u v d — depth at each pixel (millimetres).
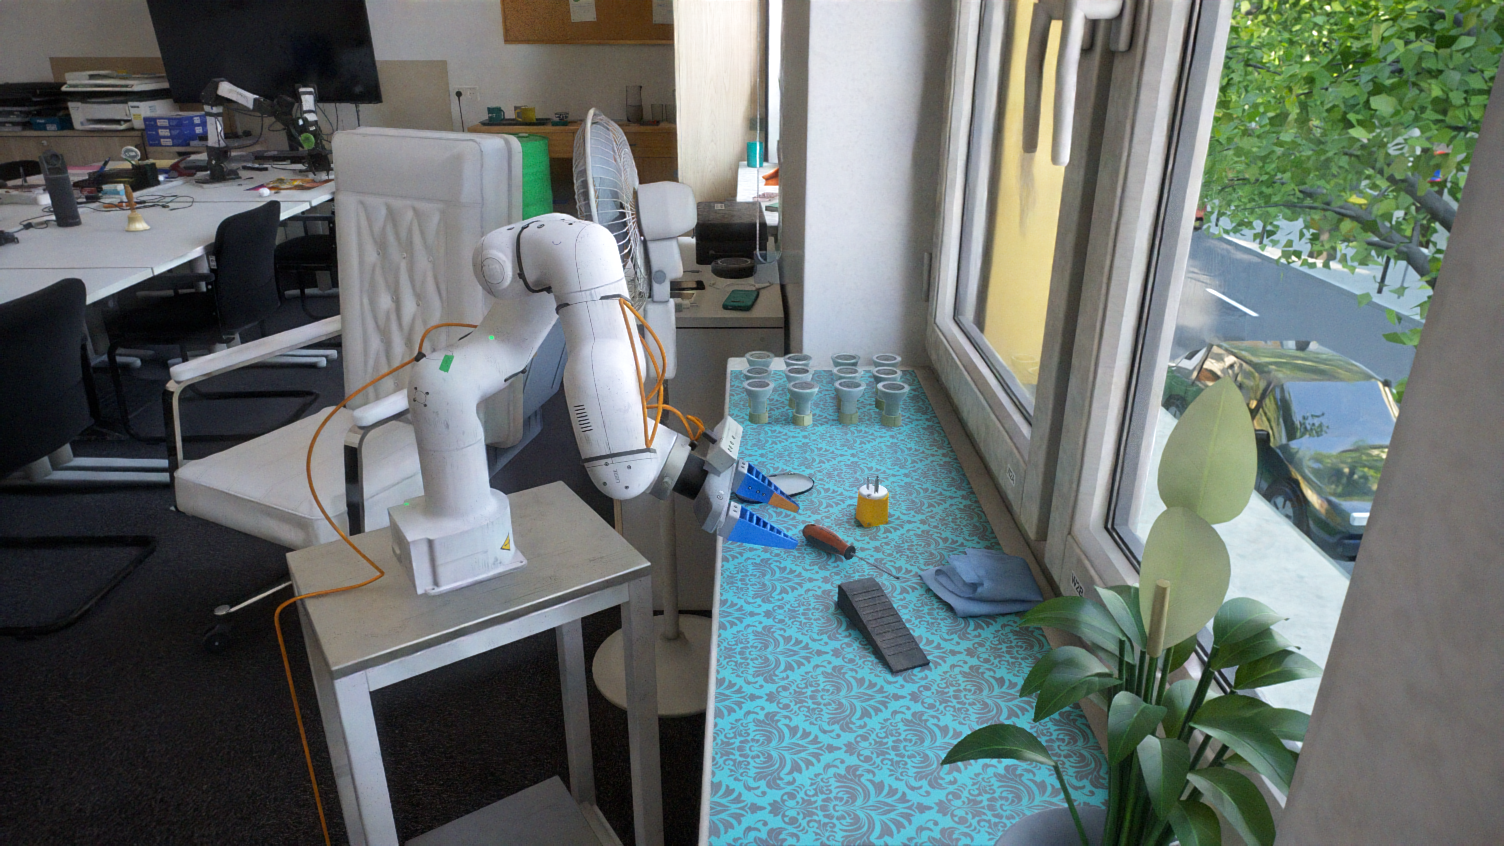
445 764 1924
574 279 966
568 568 1199
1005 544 1123
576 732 1573
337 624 1085
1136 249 808
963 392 1370
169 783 1876
